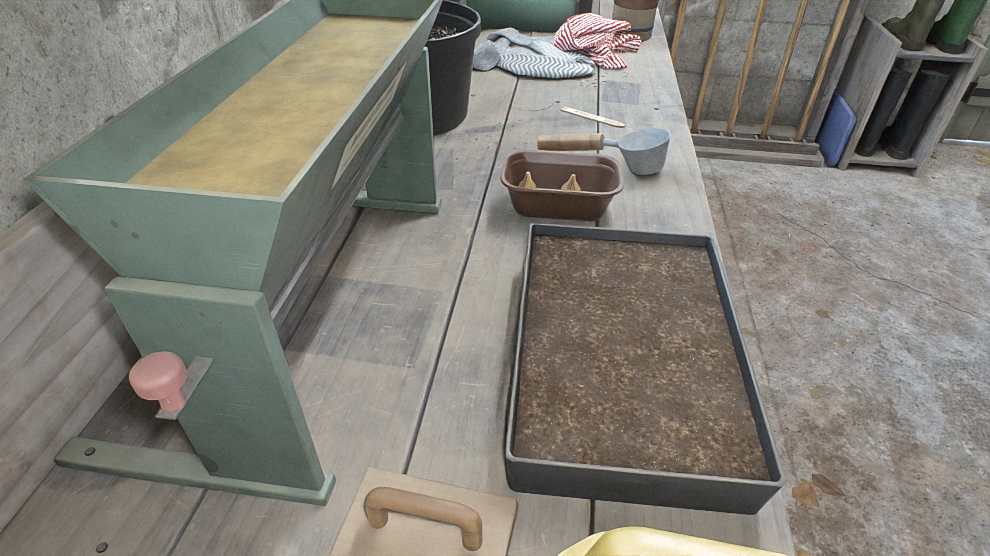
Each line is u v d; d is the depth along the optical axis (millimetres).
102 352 499
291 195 290
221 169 354
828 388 1623
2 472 414
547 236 642
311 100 432
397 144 690
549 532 429
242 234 296
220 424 394
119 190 288
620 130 933
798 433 1507
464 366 550
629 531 348
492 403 517
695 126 2619
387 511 422
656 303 563
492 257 677
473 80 1080
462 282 642
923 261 2073
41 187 294
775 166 2580
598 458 432
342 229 714
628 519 437
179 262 316
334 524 430
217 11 653
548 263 605
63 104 465
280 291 408
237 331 327
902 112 2479
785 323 1819
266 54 488
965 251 2123
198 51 627
